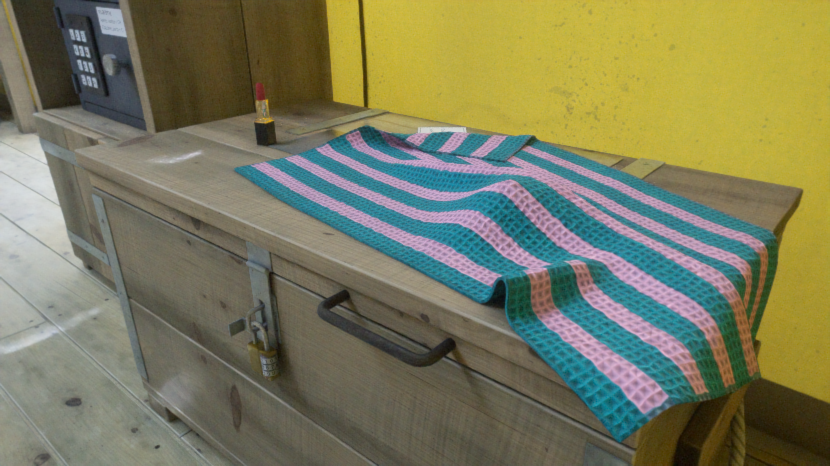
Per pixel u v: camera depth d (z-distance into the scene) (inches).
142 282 33.24
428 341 18.79
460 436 19.33
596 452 15.69
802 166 31.21
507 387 17.31
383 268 19.47
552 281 17.09
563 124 39.50
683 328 15.93
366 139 32.19
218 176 28.17
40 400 40.71
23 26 48.66
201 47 39.46
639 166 28.82
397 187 26.27
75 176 48.85
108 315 50.38
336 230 22.31
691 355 15.14
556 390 15.98
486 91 42.77
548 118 40.10
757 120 31.86
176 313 31.56
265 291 24.16
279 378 26.34
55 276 56.82
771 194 25.39
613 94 36.58
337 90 53.55
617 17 34.96
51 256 60.73
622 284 18.17
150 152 31.85
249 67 42.71
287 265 22.79
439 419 19.76
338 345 22.31
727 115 32.73
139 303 34.98
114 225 33.08
